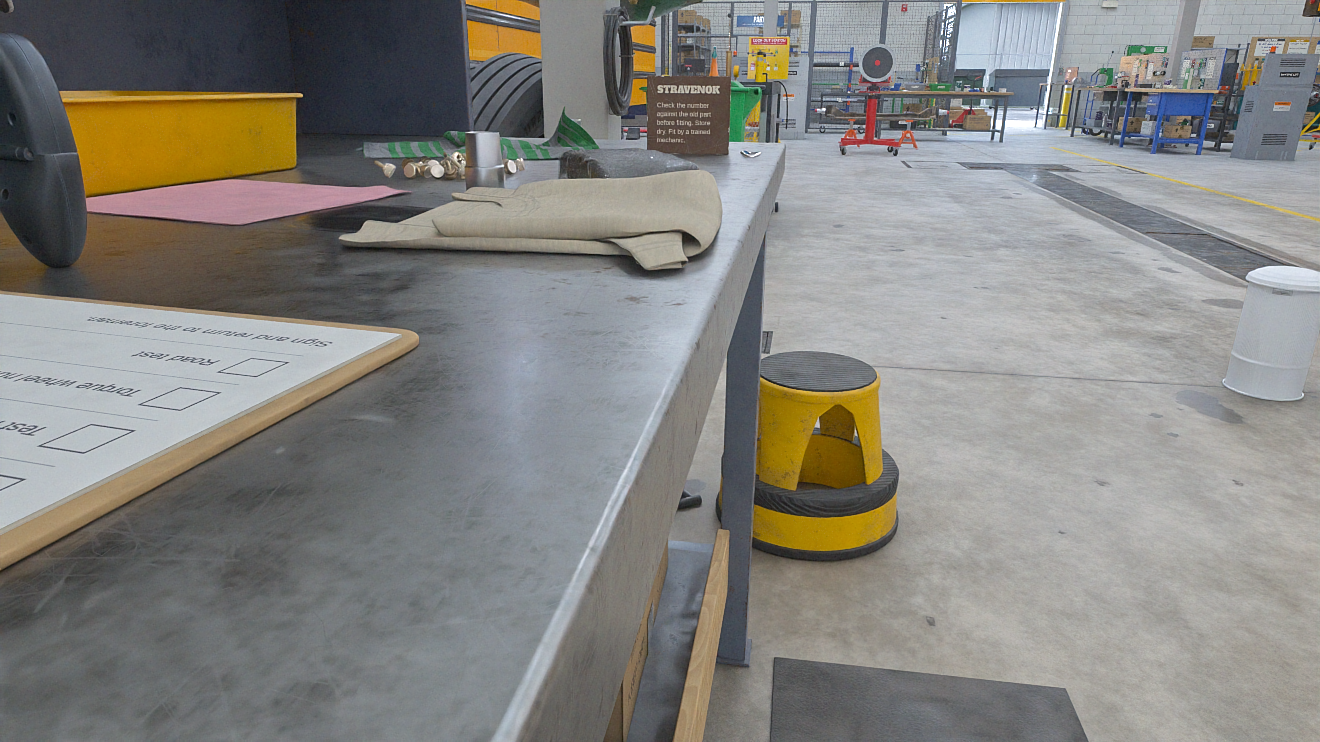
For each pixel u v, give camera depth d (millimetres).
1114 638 1504
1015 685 1376
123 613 137
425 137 1259
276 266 389
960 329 3388
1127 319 3554
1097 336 3310
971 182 8446
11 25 830
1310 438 2367
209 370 238
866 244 5154
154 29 1009
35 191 359
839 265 4555
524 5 6633
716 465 2168
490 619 136
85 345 259
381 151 989
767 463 1766
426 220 501
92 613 137
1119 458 2230
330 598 141
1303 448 2301
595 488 180
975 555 1765
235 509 170
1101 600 1615
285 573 148
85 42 915
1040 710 1322
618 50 2800
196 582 145
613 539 165
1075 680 1397
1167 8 18596
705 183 553
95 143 598
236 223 494
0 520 157
